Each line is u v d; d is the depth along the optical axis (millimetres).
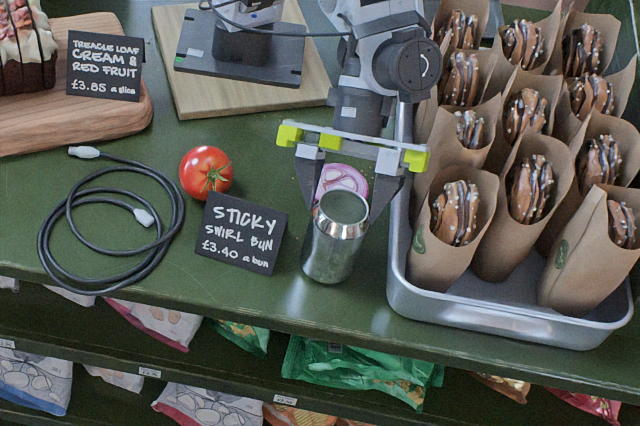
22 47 1153
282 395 1282
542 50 1163
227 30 1256
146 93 1236
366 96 990
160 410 1509
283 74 1291
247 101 1267
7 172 1185
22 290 1356
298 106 1282
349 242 1033
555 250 1058
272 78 1285
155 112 1266
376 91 973
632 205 1008
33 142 1193
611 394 1055
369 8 945
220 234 1104
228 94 1273
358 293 1101
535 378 1061
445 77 1134
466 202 989
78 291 1085
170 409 1501
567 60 1181
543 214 1078
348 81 998
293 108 1286
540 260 1143
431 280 1051
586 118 1055
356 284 1109
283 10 1390
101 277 1094
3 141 1181
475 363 1062
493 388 1295
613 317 1059
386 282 1102
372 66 959
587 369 1056
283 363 1288
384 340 1065
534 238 1042
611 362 1064
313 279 1110
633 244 1003
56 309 1339
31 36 1154
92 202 1163
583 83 1116
